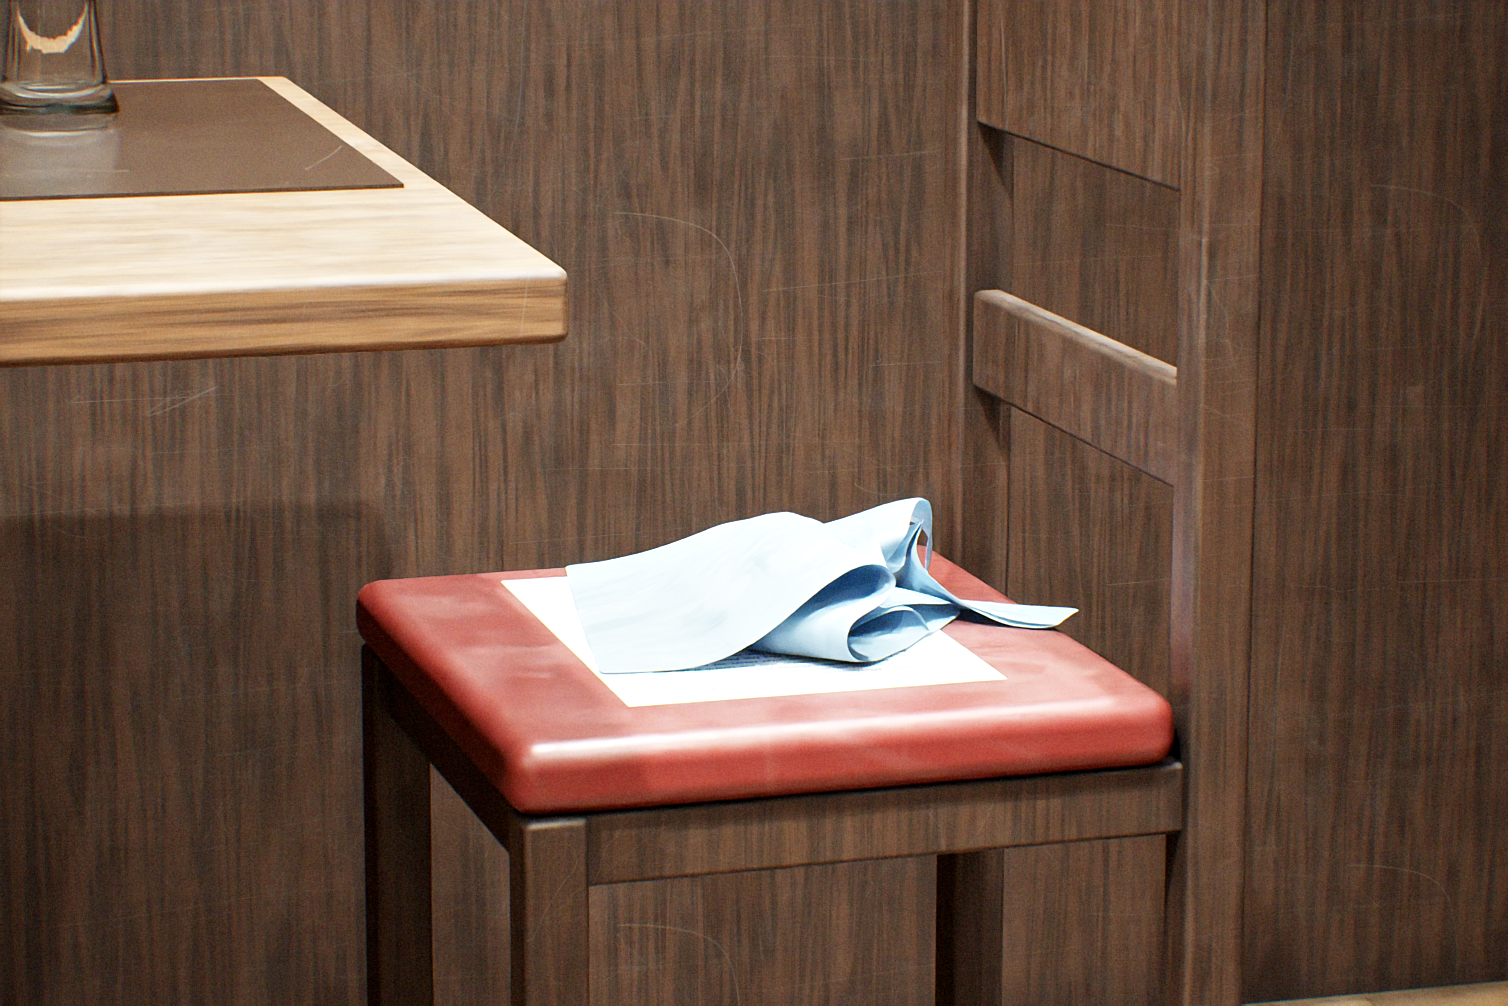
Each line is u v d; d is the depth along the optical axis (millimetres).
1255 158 2175
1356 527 3147
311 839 2976
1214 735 2233
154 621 2915
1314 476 3129
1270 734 3162
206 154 2235
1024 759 2203
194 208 2054
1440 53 3089
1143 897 3160
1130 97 2276
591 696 2218
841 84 2971
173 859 2952
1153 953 3172
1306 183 3081
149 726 2929
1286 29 3053
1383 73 3080
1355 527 3147
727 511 3011
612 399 2972
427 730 2379
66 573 2892
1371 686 3176
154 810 2942
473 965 3028
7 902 2926
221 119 2386
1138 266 3059
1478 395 3152
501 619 2384
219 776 2949
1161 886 3162
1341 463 3133
